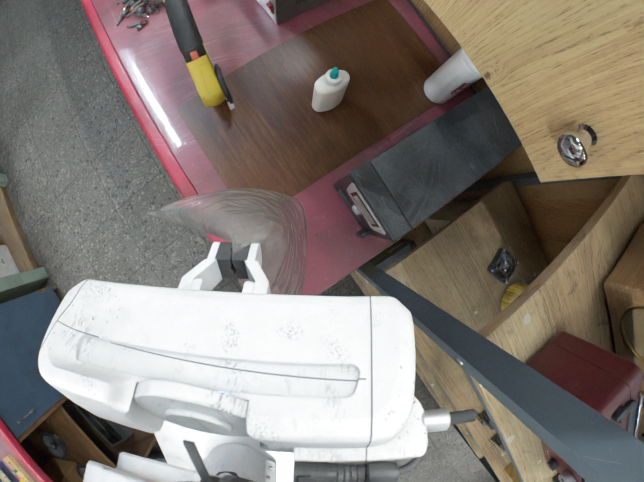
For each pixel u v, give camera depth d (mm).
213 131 513
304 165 532
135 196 1308
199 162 516
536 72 197
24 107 1178
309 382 125
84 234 1292
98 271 1314
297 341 137
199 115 508
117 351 128
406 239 930
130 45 480
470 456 1609
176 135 508
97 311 141
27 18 1094
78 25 1172
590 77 150
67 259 1290
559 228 554
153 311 144
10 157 1194
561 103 193
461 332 295
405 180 383
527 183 578
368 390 119
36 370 860
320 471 103
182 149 511
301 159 531
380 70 530
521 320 269
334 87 431
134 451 1228
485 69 252
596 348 211
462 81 428
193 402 102
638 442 78
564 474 227
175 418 116
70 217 1276
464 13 221
